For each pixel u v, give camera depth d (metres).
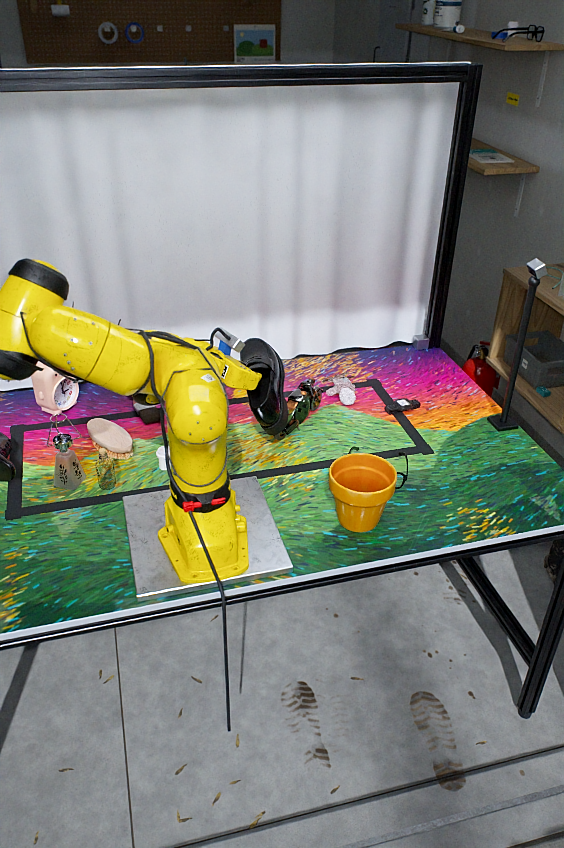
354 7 4.310
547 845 1.701
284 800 1.781
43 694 2.025
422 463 1.733
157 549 1.438
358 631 2.236
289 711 1.993
